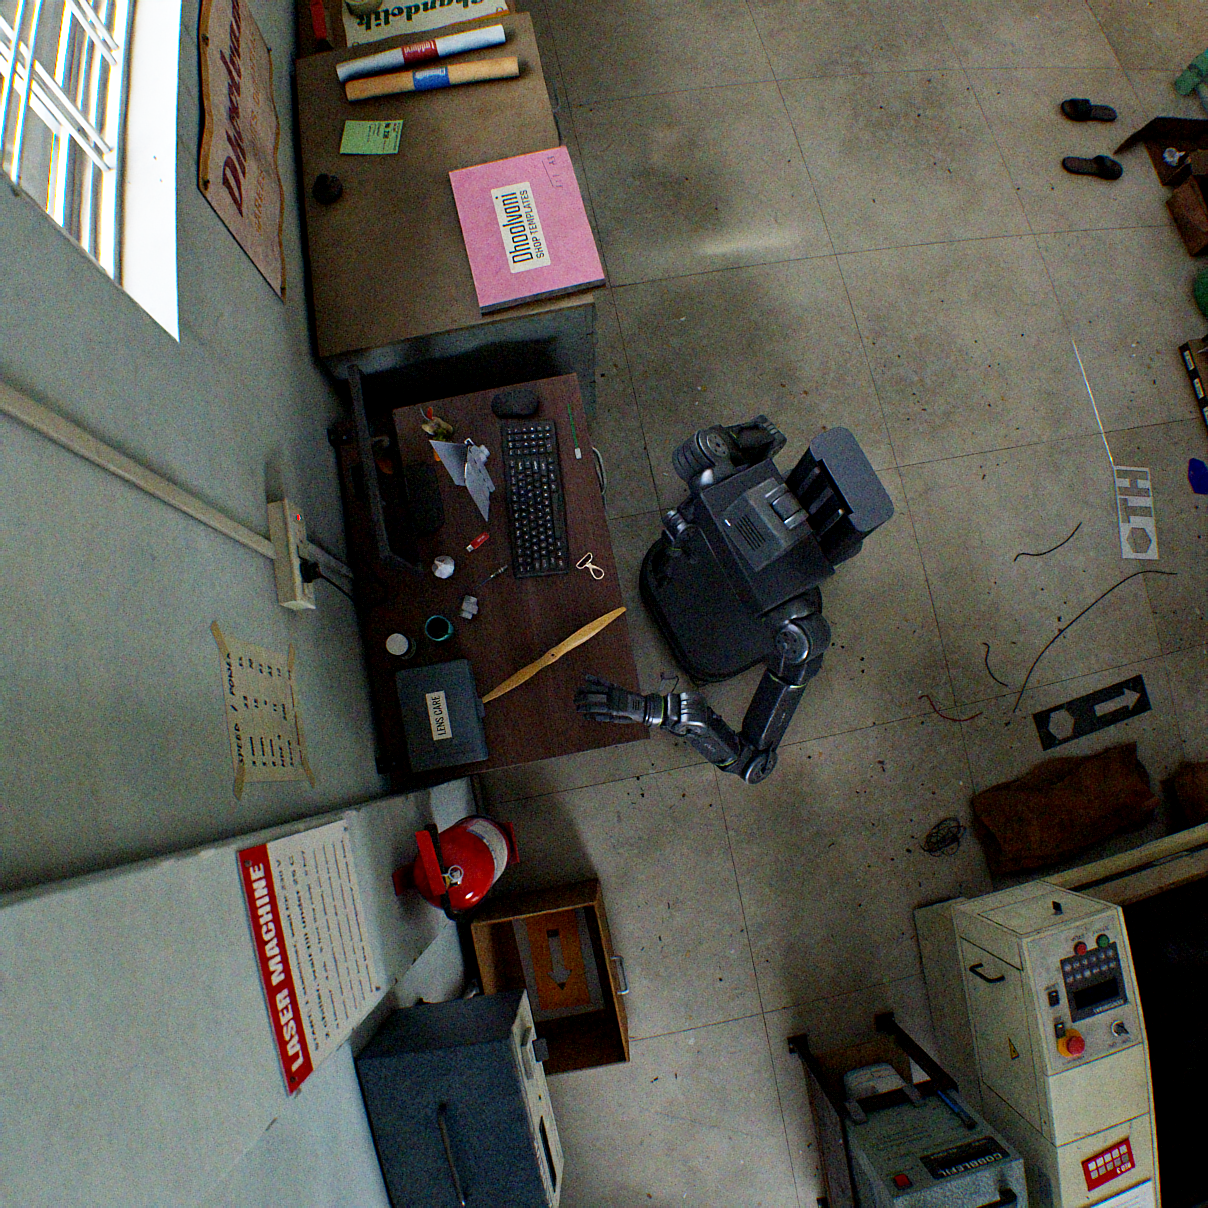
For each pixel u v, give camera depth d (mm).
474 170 1924
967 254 2851
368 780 1727
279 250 1707
